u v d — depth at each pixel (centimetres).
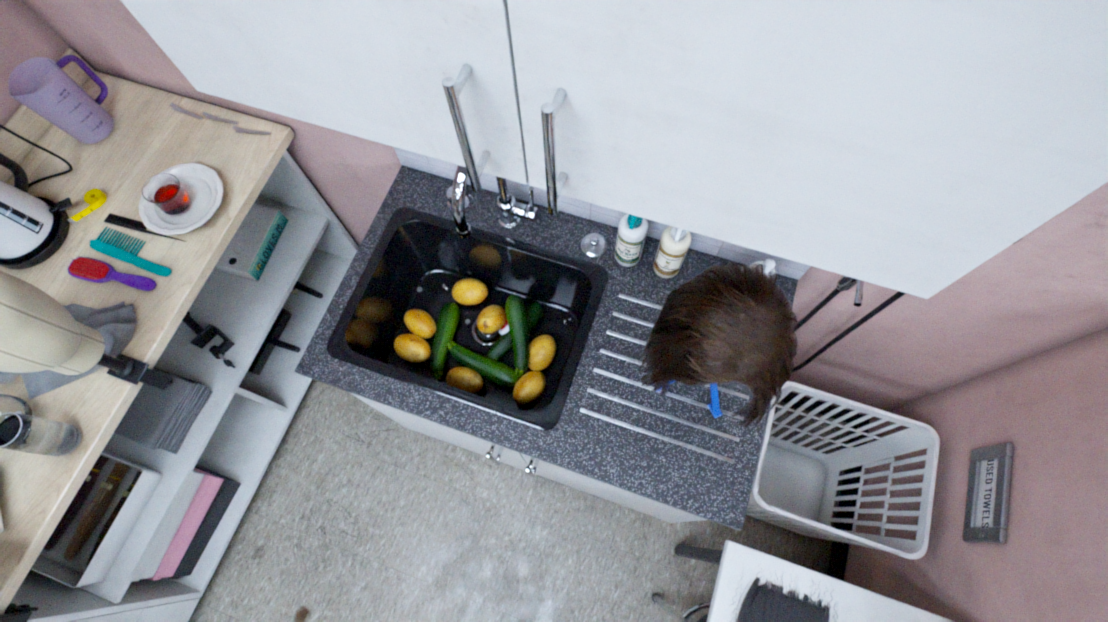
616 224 129.2
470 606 181.2
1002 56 35.7
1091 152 39.6
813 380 176.4
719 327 82.7
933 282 59.1
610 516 189.6
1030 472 112.6
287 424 194.2
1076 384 108.2
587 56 47.1
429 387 117.6
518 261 132.8
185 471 155.0
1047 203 44.9
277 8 54.7
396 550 187.6
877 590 152.5
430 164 132.9
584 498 191.9
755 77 43.4
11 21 129.3
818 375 171.5
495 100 56.3
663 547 185.9
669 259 116.7
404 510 192.0
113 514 149.3
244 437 192.3
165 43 67.2
